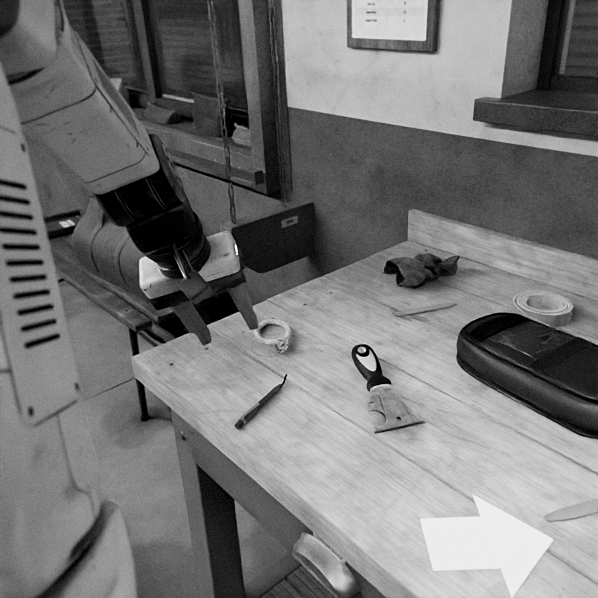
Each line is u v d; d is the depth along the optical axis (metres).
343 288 1.290
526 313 1.122
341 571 0.811
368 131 1.520
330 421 0.909
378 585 0.706
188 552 1.784
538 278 1.267
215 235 0.718
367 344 1.091
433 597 0.654
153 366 1.062
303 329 1.148
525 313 1.110
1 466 0.246
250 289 2.185
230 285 0.724
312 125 1.666
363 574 0.723
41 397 0.270
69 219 2.934
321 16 1.518
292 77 1.665
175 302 0.729
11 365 0.254
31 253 0.287
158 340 2.830
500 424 0.887
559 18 1.224
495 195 1.308
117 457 2.150
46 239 0.305
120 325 2.973
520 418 0.897
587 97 1.183
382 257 1.421
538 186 1.229
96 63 0.476
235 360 1.066
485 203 1.333
